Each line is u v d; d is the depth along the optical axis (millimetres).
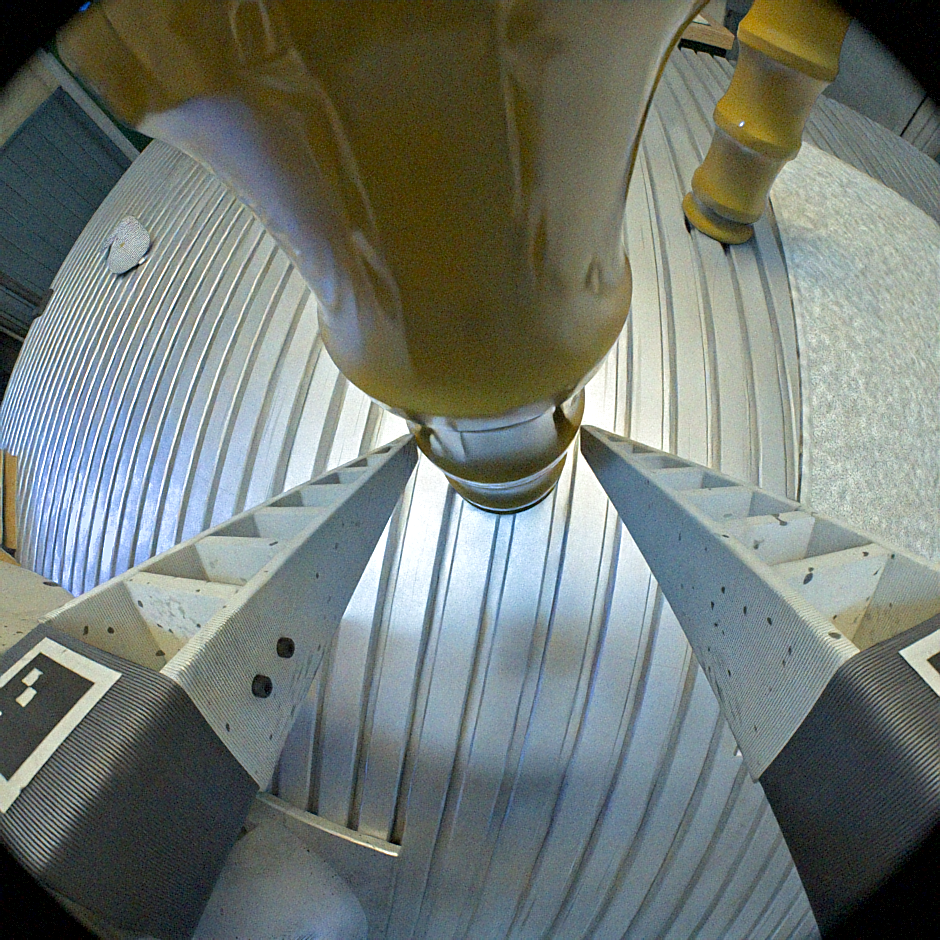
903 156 232
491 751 185
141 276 352
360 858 164
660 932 127
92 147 834
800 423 196
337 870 162
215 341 287
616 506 90
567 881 160
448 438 102
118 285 362
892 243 205
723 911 117
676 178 272
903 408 177
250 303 296
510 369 57
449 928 149
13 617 54
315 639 52
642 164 281
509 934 143
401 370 59
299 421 265
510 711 190
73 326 370
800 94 98
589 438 116
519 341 52
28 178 614
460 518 220
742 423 205
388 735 195
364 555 77
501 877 159
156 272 342
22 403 371
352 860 164
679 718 177
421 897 161
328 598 58
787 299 217
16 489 321
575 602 199
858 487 176
